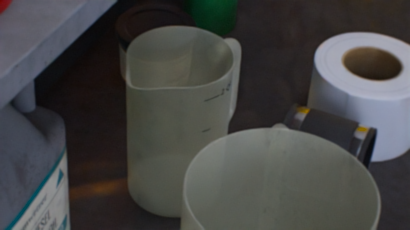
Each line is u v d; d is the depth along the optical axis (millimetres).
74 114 1279
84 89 1325
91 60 1382
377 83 1194
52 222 976
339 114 1204
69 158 1206
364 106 1179
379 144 1216
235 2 1436
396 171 1222
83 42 1433
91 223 1115
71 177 1177
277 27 1483
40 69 755
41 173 914
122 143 1236
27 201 897
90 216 1124
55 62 1387
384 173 1218
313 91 1239
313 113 1139
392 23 1512
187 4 1434
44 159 915
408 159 1243
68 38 784
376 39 1276
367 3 1558
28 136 890
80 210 1132
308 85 1363
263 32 1469
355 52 1260
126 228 1112
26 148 885
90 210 1133
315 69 1224
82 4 790
